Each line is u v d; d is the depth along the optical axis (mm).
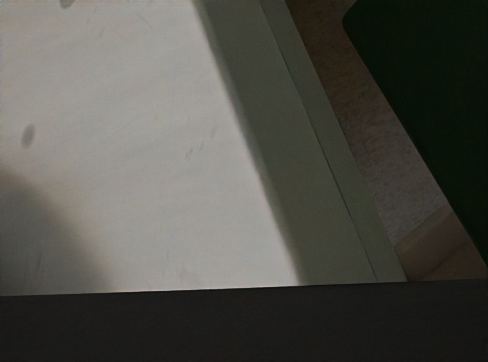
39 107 360
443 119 633
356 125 1009
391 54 671
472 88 624
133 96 327
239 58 312
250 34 325
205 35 312
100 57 343
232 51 312
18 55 377
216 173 295
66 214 337
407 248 1153
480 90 620
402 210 1125
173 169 308
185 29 318
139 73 328
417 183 1099
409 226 1149
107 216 323
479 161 610
